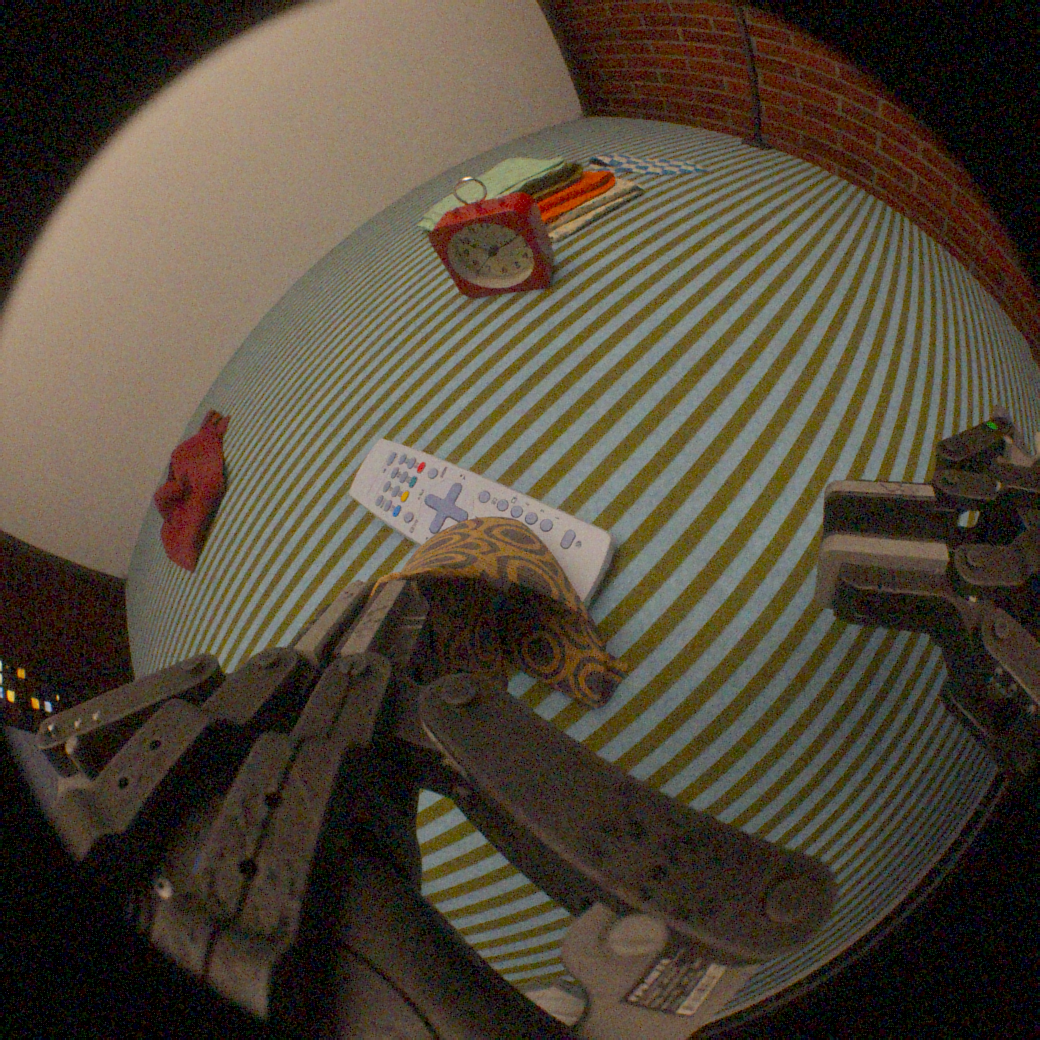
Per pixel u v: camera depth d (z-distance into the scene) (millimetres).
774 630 161
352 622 74
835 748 122
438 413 269
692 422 208
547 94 420
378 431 285
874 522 65
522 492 229
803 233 223
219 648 289
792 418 187
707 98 343
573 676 167
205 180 200
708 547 186
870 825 83
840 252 203
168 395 447
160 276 273
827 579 66
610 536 183
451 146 472
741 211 254
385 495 233
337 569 257
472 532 156
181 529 387
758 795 131
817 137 229
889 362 166
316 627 66
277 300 523
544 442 234
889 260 177
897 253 173
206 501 332
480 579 152
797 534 170
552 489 223
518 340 269
